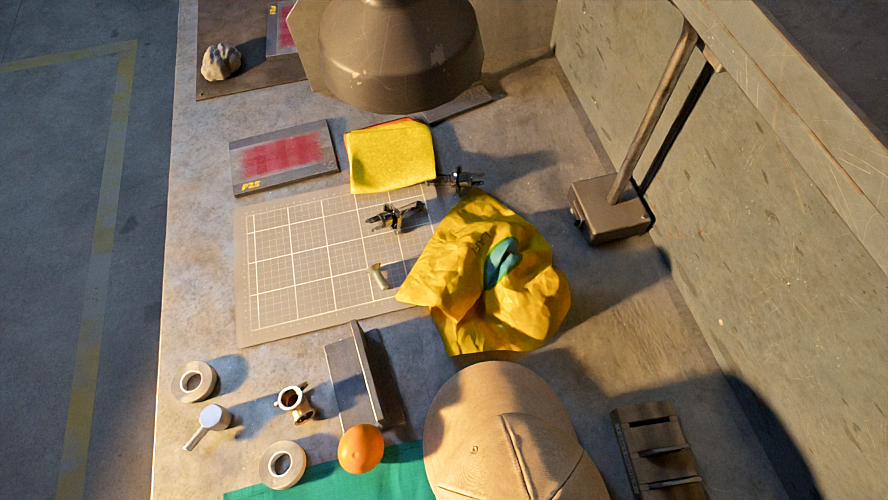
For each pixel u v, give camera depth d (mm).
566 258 652
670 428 510
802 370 445
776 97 191
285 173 724
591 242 648
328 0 691
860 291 368
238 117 798
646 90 592
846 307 384
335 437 547
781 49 184
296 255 660
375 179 703
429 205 695
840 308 389
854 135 163
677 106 539
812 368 433
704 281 565
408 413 558
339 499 513
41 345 1552
